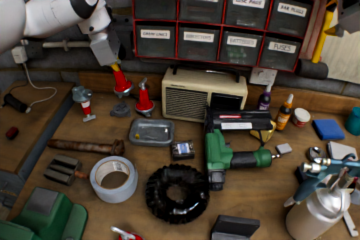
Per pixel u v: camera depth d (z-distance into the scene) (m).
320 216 0.351
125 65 0.756
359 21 0.322
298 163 0.602
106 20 0.493
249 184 0.547
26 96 0.730
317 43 0.552
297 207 0.417
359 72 0.639
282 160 0.610
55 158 0.540
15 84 0.791
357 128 0.679
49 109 0.680
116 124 0.689
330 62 0.633
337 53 0.608
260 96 0.697
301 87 0.756
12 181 0.550
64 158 0.543
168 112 0.693
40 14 0.355
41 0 0.348
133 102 0.777
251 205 0.501
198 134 0.676
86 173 0.542
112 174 0.548
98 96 0.795
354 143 0.671
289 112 0.646
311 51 0.619
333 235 0.429
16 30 0.203
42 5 0.349
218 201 0.509
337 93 0.753
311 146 0.656
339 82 0.720
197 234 0.444
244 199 0.514
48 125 0.655
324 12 0.530
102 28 0.505
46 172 0.502
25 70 0.788
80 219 0.431
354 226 0.434
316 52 0.566
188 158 0.597
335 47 0.596
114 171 0.556
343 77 0.662
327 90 0.751
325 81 0.726
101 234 0.425
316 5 0.522
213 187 0.507
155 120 0.681
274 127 0.658
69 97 0.781
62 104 0.729
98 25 0.484
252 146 0.648
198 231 0.450
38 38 0.401
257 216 0.479
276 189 0.536
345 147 0.626
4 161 0.501
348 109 0.770
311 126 0.730
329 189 0.336
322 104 0.768
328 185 0.346
